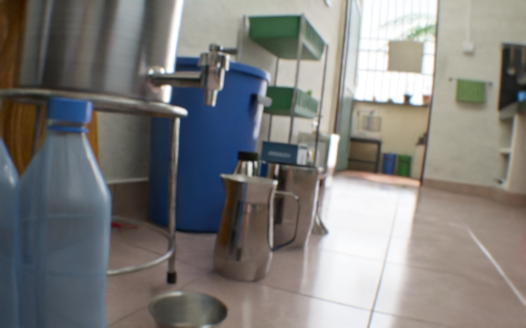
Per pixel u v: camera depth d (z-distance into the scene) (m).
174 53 0.493
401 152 4.594
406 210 1.701
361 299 0.618
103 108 0.622
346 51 3.498
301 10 2.304
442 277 0.759
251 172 0.801
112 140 0.990
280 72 2.101
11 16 0.531
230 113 0.923
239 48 1.559
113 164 1.006
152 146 0.983
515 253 1.004
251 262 0.652
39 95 0.360
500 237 1.234
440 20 3.000
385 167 4.497
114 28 0.396
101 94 0.404
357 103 4.814
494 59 2.822
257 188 0.649
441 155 3.051
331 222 1.265
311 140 2.414
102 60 0.395
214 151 0.923
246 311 0.538
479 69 2.882
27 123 0.587
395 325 0.522
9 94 0.369
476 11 2.859
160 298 0.460
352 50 3.832
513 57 2.747
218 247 0.674
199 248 0.822
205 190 0.933
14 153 0.568
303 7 2.334
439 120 3.049
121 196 1.043
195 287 0.605
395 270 0.792
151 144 0.990
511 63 2.711
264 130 1.997
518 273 0.804
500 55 2.797
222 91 0.904
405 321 0.537
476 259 0.919
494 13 2.793
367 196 2.091
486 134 2.881
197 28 1.282
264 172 0.911
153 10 0.427
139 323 0.460
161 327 0.404
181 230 0.950
